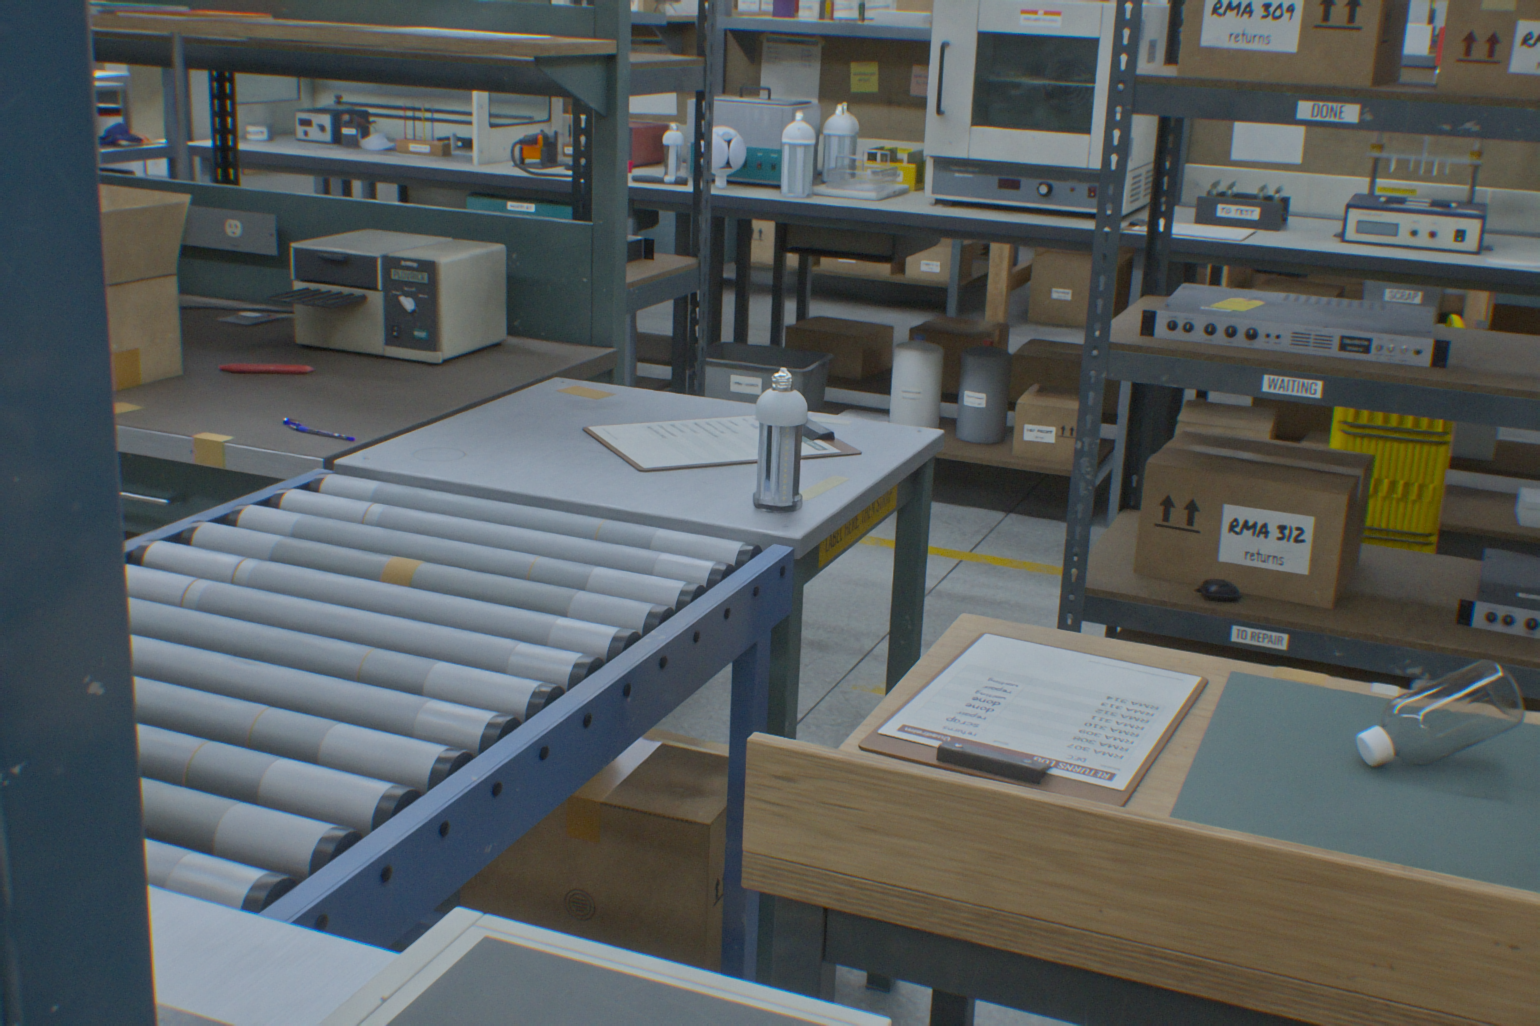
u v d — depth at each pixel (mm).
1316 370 2730
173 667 1549
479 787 1356
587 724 1514
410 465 2172
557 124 5698
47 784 694
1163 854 1165
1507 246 4580
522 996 967
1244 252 4401
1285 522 2909
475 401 2503
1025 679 1625
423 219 2976
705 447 2304
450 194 6423
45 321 658
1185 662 1698
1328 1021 1152
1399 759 1494
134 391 2462
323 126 5642
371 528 1923
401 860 1264
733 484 2158
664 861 2238
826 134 5179
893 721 1517
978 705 1561
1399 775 1463
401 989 972
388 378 2613
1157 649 1729
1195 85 2688
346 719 1486
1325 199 5019
